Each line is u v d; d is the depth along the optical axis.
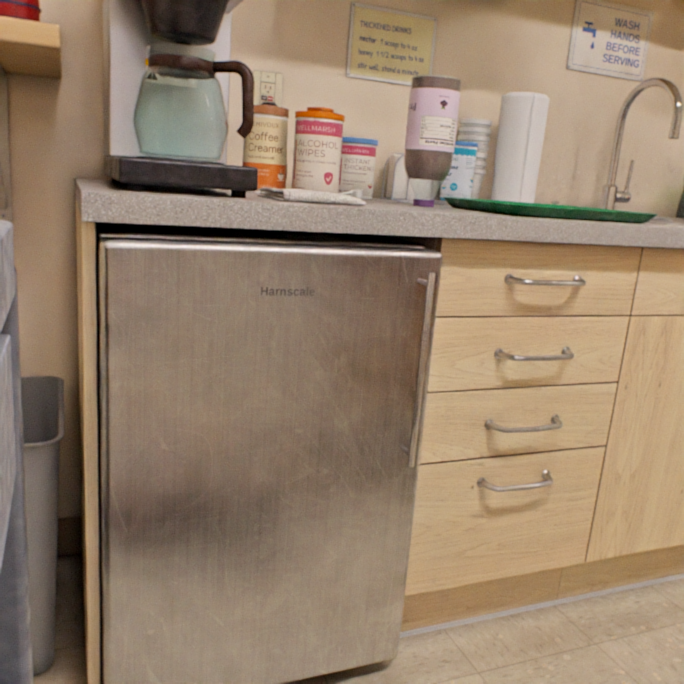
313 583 1.192
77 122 1.419
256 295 1.019
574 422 1.386
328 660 1.249
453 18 1.674
